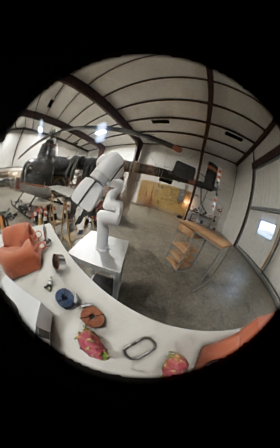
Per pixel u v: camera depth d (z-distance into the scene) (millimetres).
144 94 2234
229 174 5577
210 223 6877
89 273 1128
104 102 2635
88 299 226
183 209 7723
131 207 6688
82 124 4947
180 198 7564
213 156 5904
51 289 169
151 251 2235
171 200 8041
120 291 1029
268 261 1054
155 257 2036
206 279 1499
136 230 3209
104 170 286
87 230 1670
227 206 6062
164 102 2660
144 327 178
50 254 318
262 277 1008
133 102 2963
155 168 2171
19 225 210
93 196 291
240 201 4413
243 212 3840
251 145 2233
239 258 2535
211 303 892
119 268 554
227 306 726
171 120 4102
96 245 671
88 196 285
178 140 6172
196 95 1463
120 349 73
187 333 143
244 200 3904
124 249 772
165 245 2693
